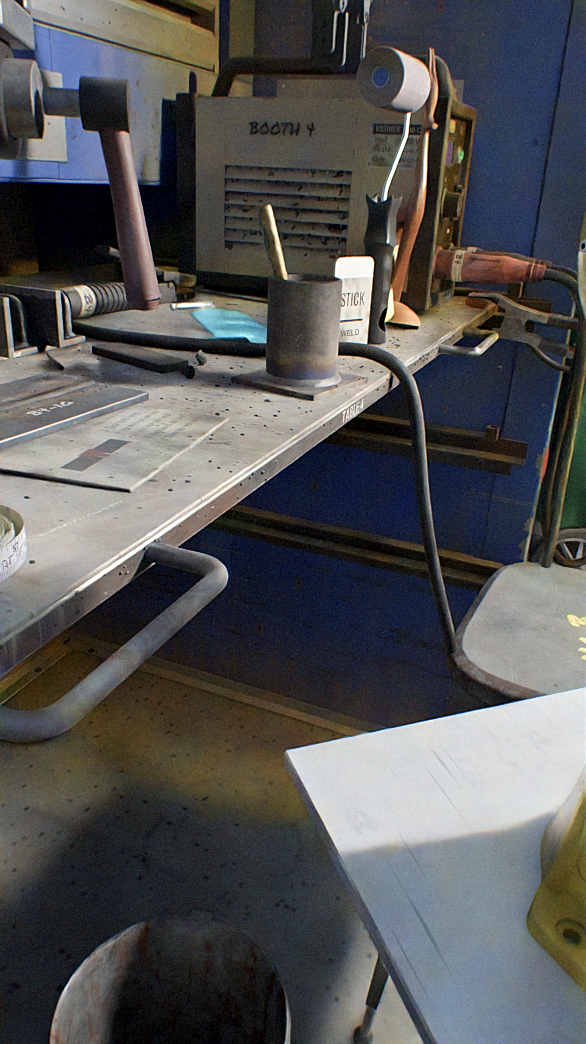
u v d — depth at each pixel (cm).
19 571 32.7
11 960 112.9
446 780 49.3
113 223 143.5
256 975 91.9
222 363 70.6
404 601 148.0
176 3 106.5
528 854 44.1
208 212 106.0
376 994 100.2
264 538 154.8
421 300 98.5
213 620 169.0
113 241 144.8
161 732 160.4
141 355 68.4
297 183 100.6
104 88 28.7
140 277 31.7
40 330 70.8
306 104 95.7
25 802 141.0
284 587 158.1
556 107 108.7
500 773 50.1
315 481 146.2
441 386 130.0
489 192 116.3
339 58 68.5
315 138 96.8
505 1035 34.6
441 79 94.8
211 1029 99.1
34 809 139.6
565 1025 35.2
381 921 39.7
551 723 55.1
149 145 102.1
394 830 45.3
